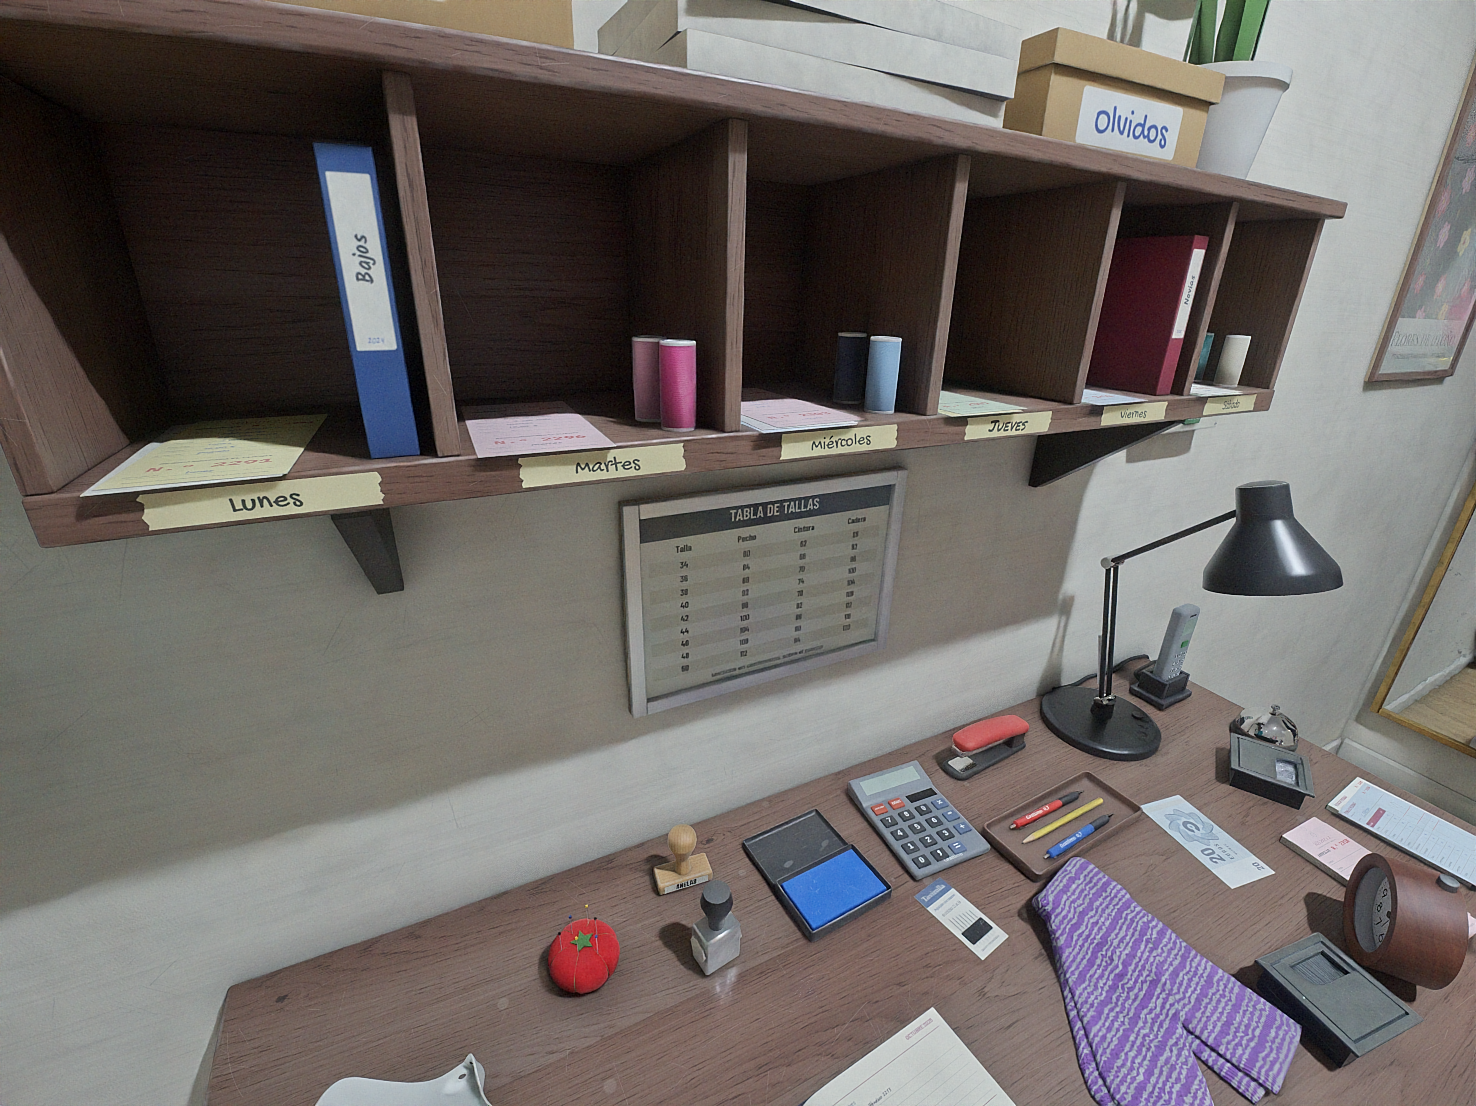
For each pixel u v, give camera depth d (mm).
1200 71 505
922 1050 544
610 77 299
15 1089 531
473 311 485
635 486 605
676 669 694
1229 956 638
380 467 322
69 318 302
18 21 212
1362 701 1985
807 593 742
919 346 474
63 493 269
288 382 447
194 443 351
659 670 684
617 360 548
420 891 651
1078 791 839
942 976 618
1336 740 2026
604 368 545
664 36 342
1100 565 1017
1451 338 1353
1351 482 1373
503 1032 560
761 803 825
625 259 522
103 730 473
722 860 741
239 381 433
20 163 275
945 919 675
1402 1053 549
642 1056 546
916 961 632
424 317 310
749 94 330
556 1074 531
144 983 552
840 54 365
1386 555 1647
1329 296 1063
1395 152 1008
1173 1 694
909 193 458
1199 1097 508
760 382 618
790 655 764
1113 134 498
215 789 525
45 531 269
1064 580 985
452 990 593
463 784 631
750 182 546
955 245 437
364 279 300
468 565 559
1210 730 981
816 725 839
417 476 331
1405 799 845
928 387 472
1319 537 1393
